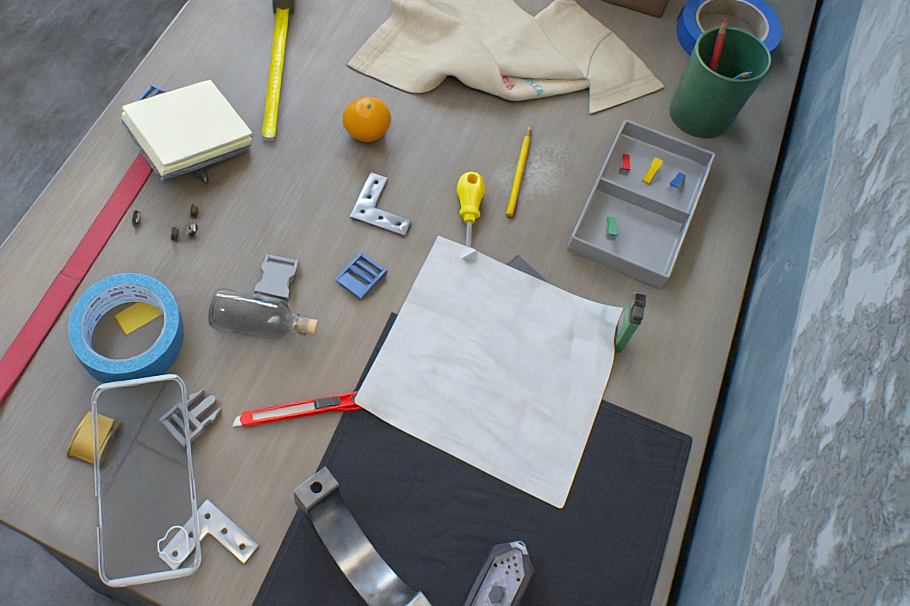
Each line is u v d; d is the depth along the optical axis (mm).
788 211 896
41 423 833
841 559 493
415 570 760
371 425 828
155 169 952
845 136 801
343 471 805
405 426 825
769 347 780
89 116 2021
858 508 497
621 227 937
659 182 967
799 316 731
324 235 939
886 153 677
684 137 1002
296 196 965
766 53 937
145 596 753
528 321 882
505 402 837
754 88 935
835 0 1061
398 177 977
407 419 829
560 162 986
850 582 473
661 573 758
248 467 809
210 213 955
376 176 973
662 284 892
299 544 772
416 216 950
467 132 1009
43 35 2155
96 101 2044
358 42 1083
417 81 1033
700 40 947
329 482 744
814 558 527
